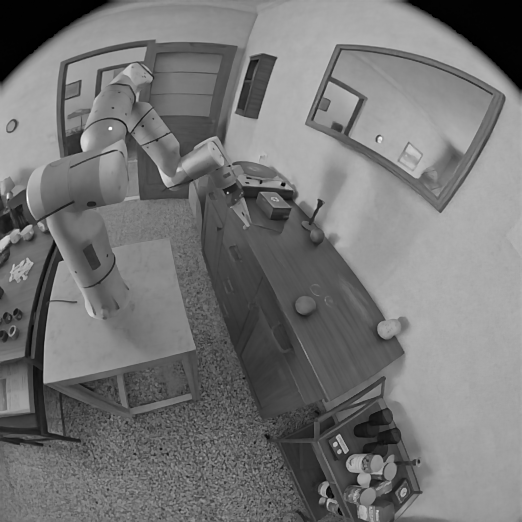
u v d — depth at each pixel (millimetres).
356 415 719
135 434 987
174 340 524
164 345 509
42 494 456
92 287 410
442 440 535
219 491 926
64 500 530
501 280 328
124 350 470
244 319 1088
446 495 428
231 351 1461
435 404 589
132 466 870
